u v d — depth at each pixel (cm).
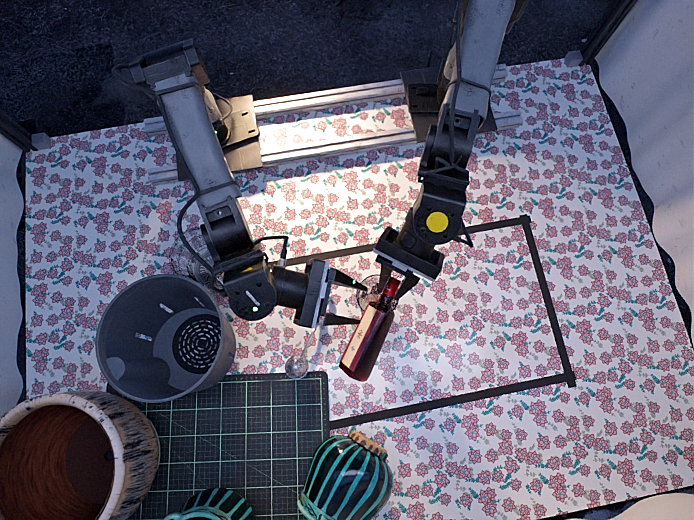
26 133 103.8
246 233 63.2
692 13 84.6
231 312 98.0
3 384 88.5
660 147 97.4
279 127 109.2
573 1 209.2
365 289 75.2
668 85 94.3
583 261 101.1
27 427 80.1
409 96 106.1
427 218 57.7
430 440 91.6
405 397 93.7
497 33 60.7
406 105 110.8
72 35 203.8
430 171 60.4
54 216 103.4
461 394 93.9
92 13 206.8
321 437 91.4
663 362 95.6
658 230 101.1
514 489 89.4
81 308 98.1
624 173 106.5
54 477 85.8
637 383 94.5
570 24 205.9
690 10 84.8
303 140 108.3
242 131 103.7
